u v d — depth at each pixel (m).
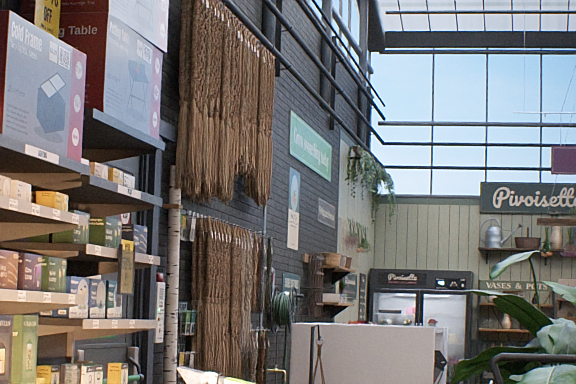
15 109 4.037
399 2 16.422
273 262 10.383
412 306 16.763
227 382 2.361
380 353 7.942
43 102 4.259
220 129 7.953
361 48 15.951
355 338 7.990
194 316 7.662
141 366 6.855
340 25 14.342
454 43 16.883
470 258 16.672
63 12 4.920
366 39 15.950
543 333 5.836
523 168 16.461
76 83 4.559
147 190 6.913
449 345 16.599
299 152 11.354
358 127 15.884
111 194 5.180
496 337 16.503
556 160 12.794
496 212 16.600
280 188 10.605
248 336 8.798
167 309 7.209
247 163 8.701
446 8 16.399
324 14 11.956
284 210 10.795
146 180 6.892
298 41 10.709
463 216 16.738
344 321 14.439
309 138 11.846
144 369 6.849
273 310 10.124
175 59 7.444
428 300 16.716
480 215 16.682
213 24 7.670
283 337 10.876
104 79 4.828
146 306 6.874
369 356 7.958
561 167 12.776
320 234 12.654
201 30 7.395
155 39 5.450
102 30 4.844
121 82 5.024
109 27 4.866
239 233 8.545
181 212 7.377
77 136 4.581
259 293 9.246
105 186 4.853
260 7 10.184
